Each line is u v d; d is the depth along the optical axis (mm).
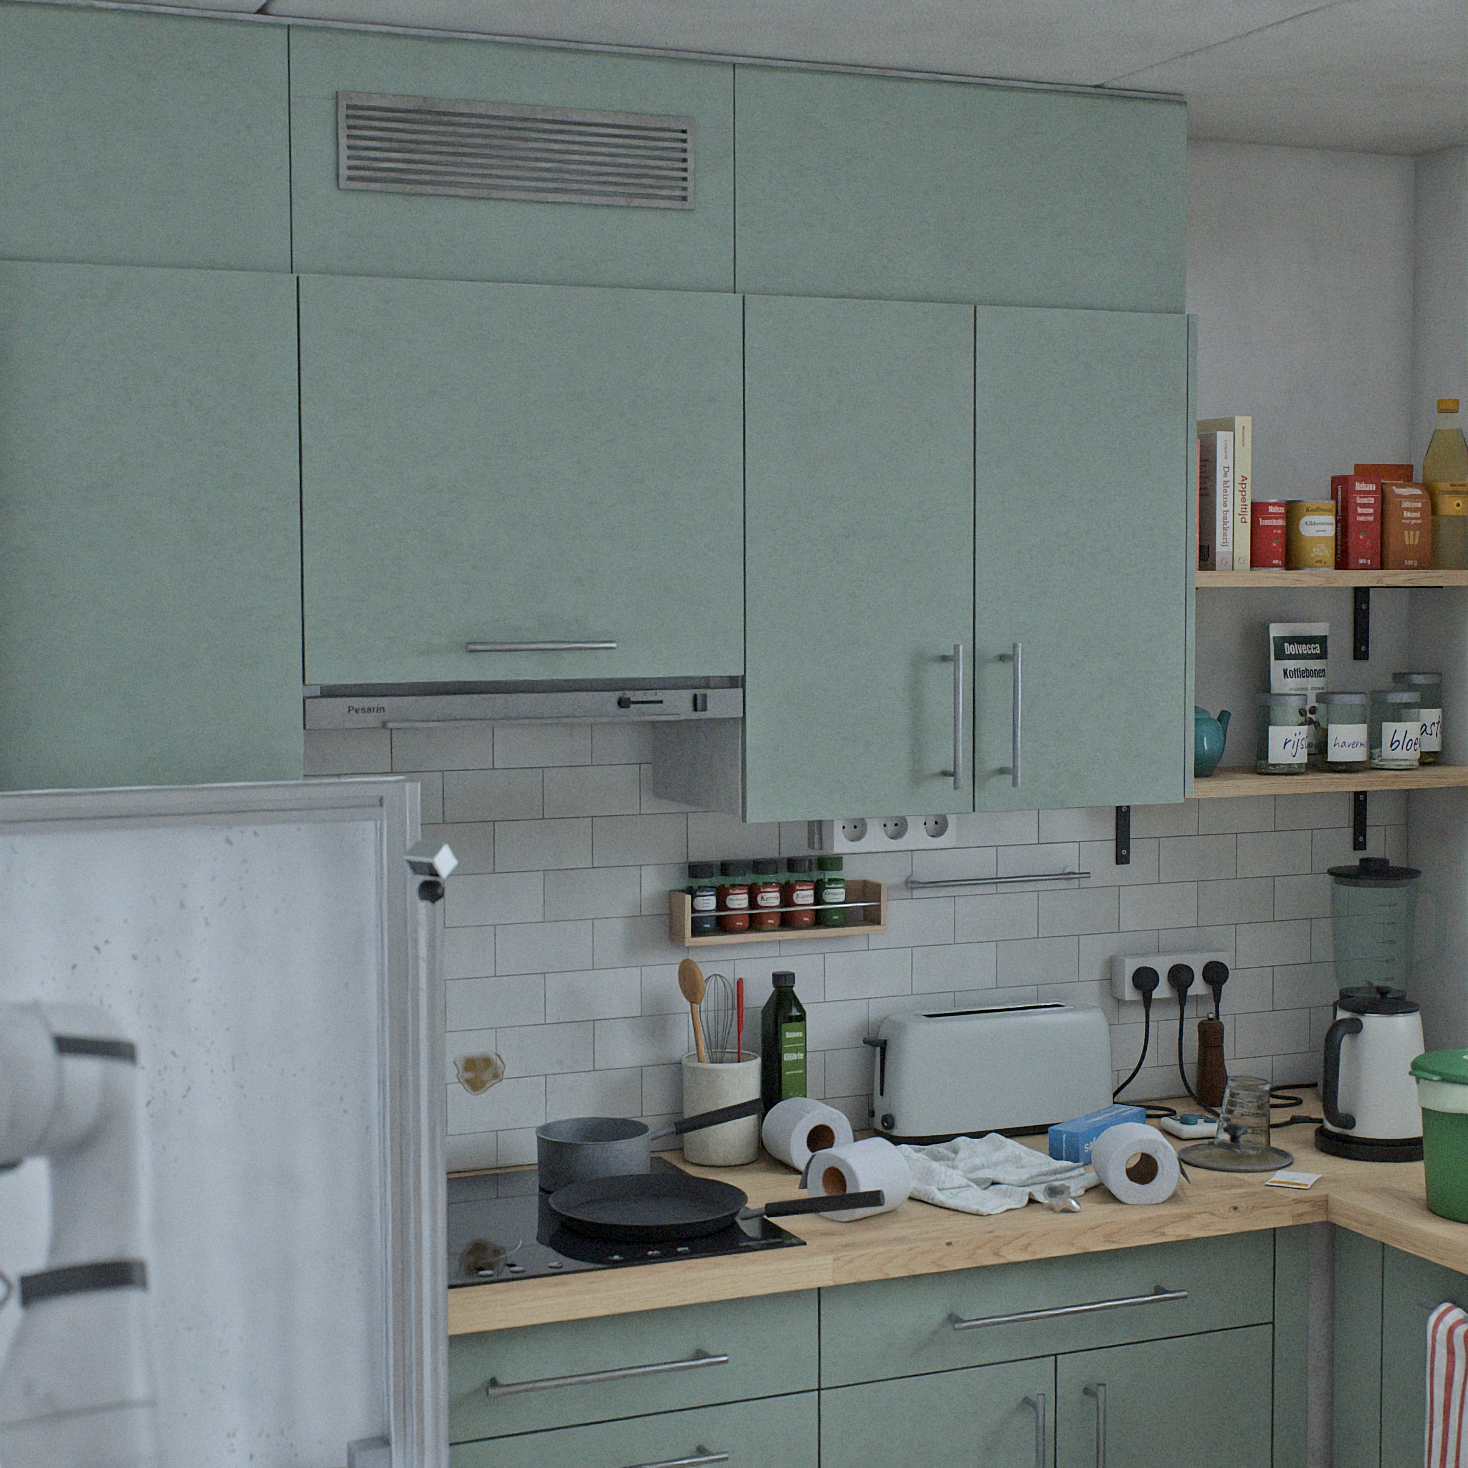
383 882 2624
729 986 3688
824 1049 3757
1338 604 4101
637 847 3616
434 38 3109
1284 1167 3546
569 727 3564
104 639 2960
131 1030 2579
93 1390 1374
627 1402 3038
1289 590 4060
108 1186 1439
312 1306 2674
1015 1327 3254
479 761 3512
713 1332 3079
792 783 3334
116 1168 1442
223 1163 2616
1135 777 3550
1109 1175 3334
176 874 2580
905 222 3387
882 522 3365
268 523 3030
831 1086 3766
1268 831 4060
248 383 3011
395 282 3077
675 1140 3667
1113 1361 3318
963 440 3408
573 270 3200
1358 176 4068
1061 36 3177
